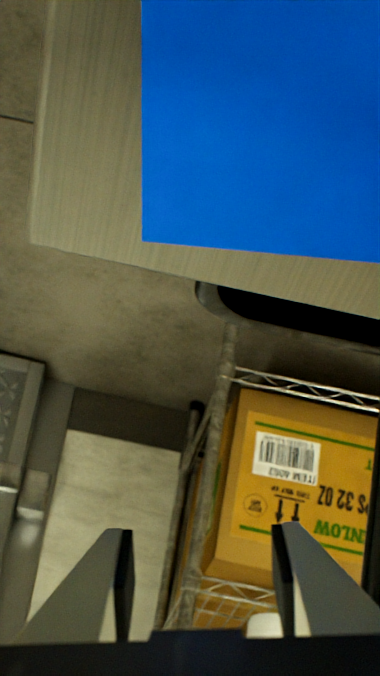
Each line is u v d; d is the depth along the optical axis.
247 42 0.387
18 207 2.211
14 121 2.007
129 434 2.743
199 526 2.179
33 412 2.625
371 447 2.304
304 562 0.219
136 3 0.519
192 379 2.651
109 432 2.739
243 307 1.060
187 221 0.472
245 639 0.140
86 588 0.211
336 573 0.212
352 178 0.438
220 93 0.408
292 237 0.472
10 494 2.553
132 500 2.692
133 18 0.527
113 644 0.140
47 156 0.618
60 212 0.658
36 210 0.660
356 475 2.280
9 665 0.136
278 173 0.440
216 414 2.261
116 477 2.707
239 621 2.461
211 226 0.473
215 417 2.259
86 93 0.573
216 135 0.427
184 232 0.478
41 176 0.633
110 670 0.134
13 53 1.869
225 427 2.383
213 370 2.602
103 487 2.696
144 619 2.600
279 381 2.596
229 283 0.690
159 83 0.408
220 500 2.254
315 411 2.314
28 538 2.623
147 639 2.585
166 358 2.591
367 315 0.695
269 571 2.197
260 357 2.524
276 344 2.470
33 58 1.871
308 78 0.397
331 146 0.424
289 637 0.139
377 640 0.137
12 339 2.631
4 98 1.962
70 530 2.652
